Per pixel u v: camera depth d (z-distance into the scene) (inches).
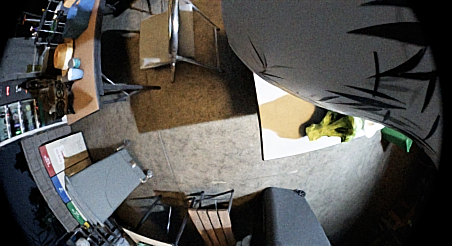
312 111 13.35
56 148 36.06
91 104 18.29
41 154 24.61
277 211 32.39
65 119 40.53
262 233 28.82
